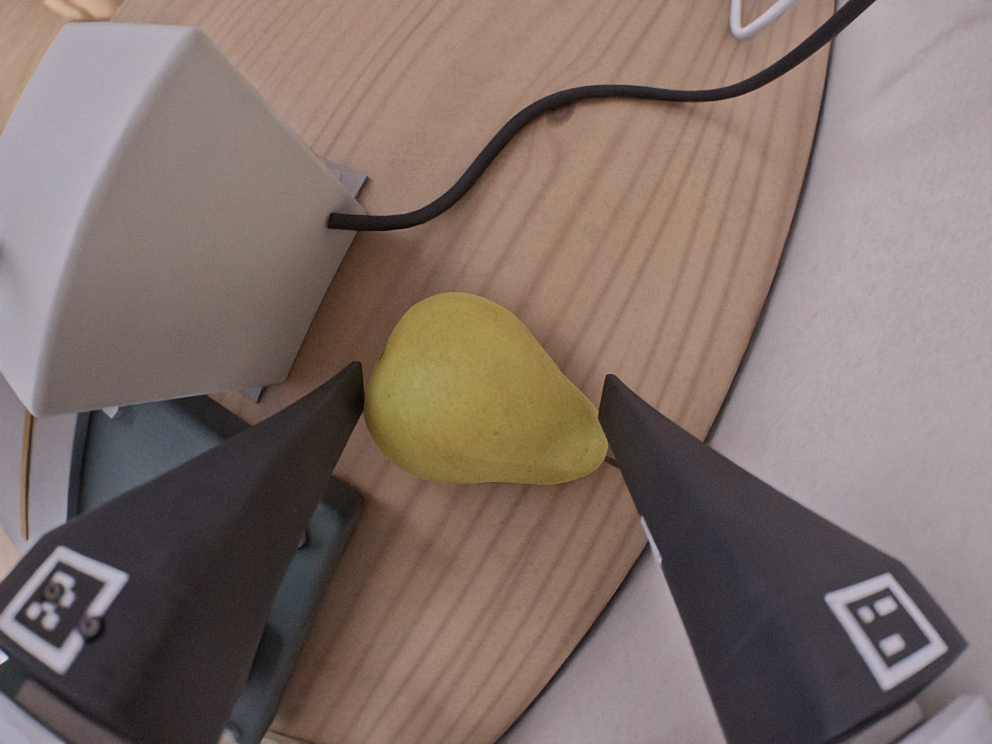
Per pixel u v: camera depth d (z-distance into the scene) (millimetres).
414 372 110
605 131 171
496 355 114
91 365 64
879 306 104
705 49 169
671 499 83
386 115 170
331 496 154
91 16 788
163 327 84
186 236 78
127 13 162
